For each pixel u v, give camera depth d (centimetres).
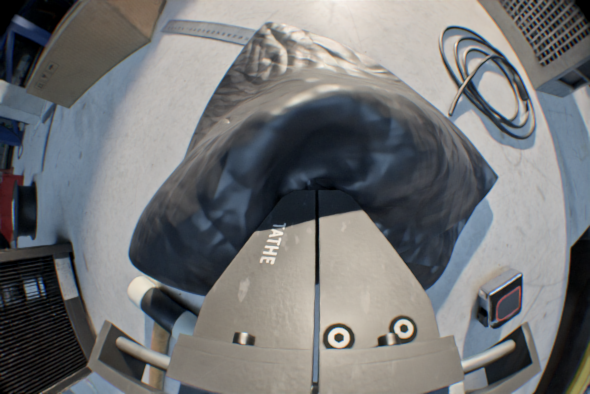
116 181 21.6
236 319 5.4
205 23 20.2
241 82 19.3
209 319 5.4
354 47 18.4
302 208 9.0
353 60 17.9
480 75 16.7
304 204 9.2
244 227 8.3
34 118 25.3
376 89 8.2
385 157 8.6
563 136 14.3
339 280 6.2
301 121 7.5
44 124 27.1
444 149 10.3
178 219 8.7
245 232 8.4
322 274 6.4
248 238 8.6
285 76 16.8
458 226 17.4
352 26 18.4
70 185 23.4
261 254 7.2
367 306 5.5
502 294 14.3
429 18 17.2
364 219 8.3
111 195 21.7
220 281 6.4
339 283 6.1
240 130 7.6
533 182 16.0
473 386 15.3
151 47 21.3
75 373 13.8
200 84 20.2
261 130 7.2
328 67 17.6
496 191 16.9
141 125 21.1
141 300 17.5
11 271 9.2
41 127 27.5
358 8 18.2
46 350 10.8
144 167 21.0
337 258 6.9
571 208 14.4
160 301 18.2
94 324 23.0
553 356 16.5
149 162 20.9
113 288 21.9
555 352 16.3
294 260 6.9
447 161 10.6
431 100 17.7
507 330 16.4
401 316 5.1
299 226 8.2
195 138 19.5
